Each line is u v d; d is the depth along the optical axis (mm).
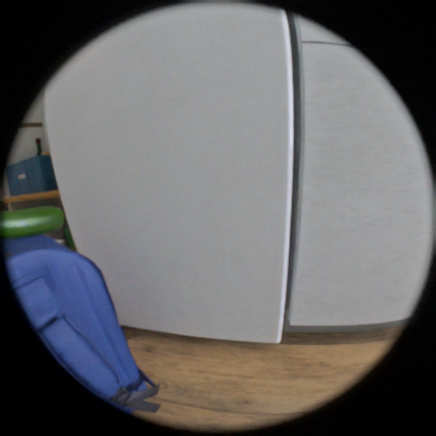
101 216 432
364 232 359
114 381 247
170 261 438
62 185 426
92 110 356
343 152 322
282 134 316
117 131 362
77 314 254
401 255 359
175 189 380
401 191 322
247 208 367
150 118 344
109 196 411
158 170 373
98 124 363
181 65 305
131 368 344
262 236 380
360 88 283
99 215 432
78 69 331
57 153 401
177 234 412
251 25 267
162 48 300
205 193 372
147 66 314
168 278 455
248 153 335
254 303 436
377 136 302
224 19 269
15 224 228
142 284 476
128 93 335
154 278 463
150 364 476
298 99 344
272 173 339
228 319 465
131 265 463
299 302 436
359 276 390
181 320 494
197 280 442
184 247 419
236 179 353
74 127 374
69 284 244
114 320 312
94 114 358
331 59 277
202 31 281
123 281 486
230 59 291
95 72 330
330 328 524
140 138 359
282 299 421
